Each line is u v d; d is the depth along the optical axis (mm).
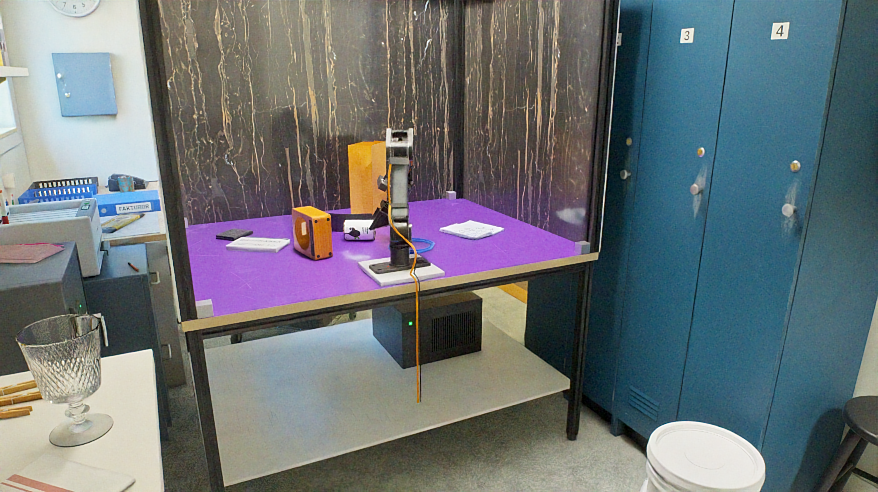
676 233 1851
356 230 2126
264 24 2299
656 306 1970
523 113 2327
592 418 2403
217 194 2396
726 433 1680
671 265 1887
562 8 2027
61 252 1753
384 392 2170
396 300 1731
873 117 1494
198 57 2225
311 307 1601
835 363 1759
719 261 1719
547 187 2250
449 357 2428
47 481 688
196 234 2245
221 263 1903
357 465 2114
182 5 2152
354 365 2371
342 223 2267
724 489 1451
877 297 1784
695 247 1791
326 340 2592
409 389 2191
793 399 1694
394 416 2018
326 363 2386
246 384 2220
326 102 2495
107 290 2008
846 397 1861
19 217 2066
